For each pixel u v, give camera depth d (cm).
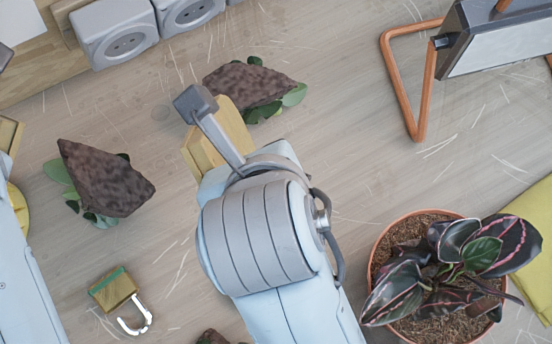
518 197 102.0
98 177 91.2
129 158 95.7
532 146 105.2
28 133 101.7
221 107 81.2
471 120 105.9
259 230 54.9
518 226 86.5
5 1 81.9
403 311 79.9
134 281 96.7
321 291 58.7
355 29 109.0
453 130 105.3
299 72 106.5
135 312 95.6
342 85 106.3
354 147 103.7
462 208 102.0
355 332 63.0
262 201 55.8
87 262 97.1
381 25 109.4
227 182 63.4
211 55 106.5
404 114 104.7
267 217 55.0
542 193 101.4
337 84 106.3
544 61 109.2
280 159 63.3
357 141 104.0
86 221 98.6
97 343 94.3
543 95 107.6
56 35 93.1
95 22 87.2
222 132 63.0
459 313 87.8
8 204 55.3
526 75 108.4
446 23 88.9
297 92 102.7
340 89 106.1
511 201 102.7
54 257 97.1
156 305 96.0
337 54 107.7
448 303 76.1
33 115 102.4
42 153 101.0
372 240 100.1
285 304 58.6
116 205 91.4
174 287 96.8
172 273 97.3
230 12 108.6
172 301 96.3
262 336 60.2
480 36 85.7
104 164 91.7
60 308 95.2
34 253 97.1
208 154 71.1
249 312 59.3
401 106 105.1
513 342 97.2
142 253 97.8
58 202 99.2
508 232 86.2
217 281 56.5
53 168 97.7
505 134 105.5
